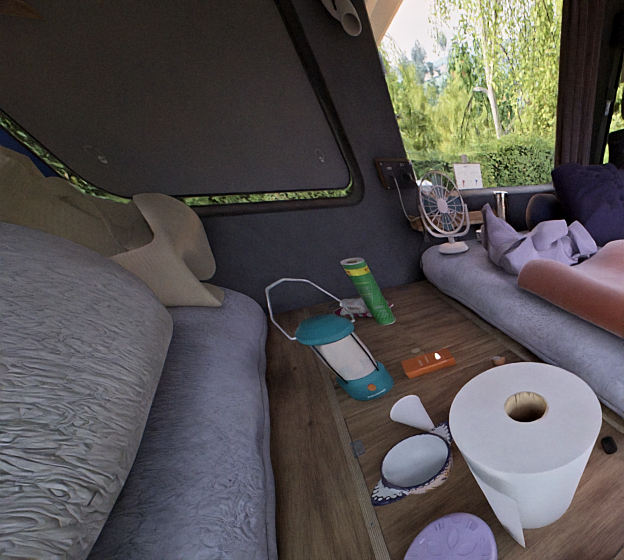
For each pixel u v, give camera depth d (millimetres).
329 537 332
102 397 230
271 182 686
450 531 273
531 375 252
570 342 476
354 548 322
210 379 392
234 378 422
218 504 267
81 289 303
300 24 532
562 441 194
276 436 454
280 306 835
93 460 196
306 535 333
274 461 416
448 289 828
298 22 530
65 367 228
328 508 359
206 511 256
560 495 242
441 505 362
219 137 594
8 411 184
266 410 448
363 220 819
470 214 936
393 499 309
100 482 192
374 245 884
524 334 577
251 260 727
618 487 381
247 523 276
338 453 427
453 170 3258
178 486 261
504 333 721
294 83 604
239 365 455
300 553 318
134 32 469
